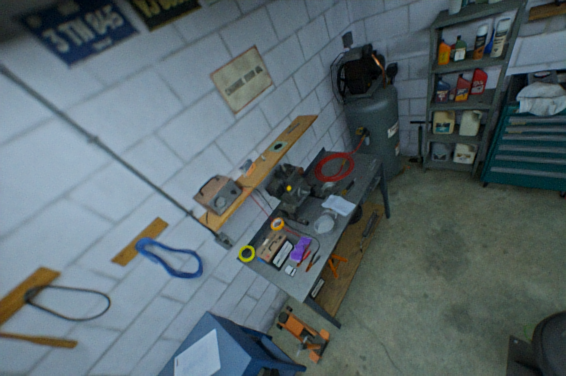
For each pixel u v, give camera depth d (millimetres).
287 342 1853
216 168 1227
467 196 2163
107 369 1008
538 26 1448
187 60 998
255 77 1298
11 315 730
